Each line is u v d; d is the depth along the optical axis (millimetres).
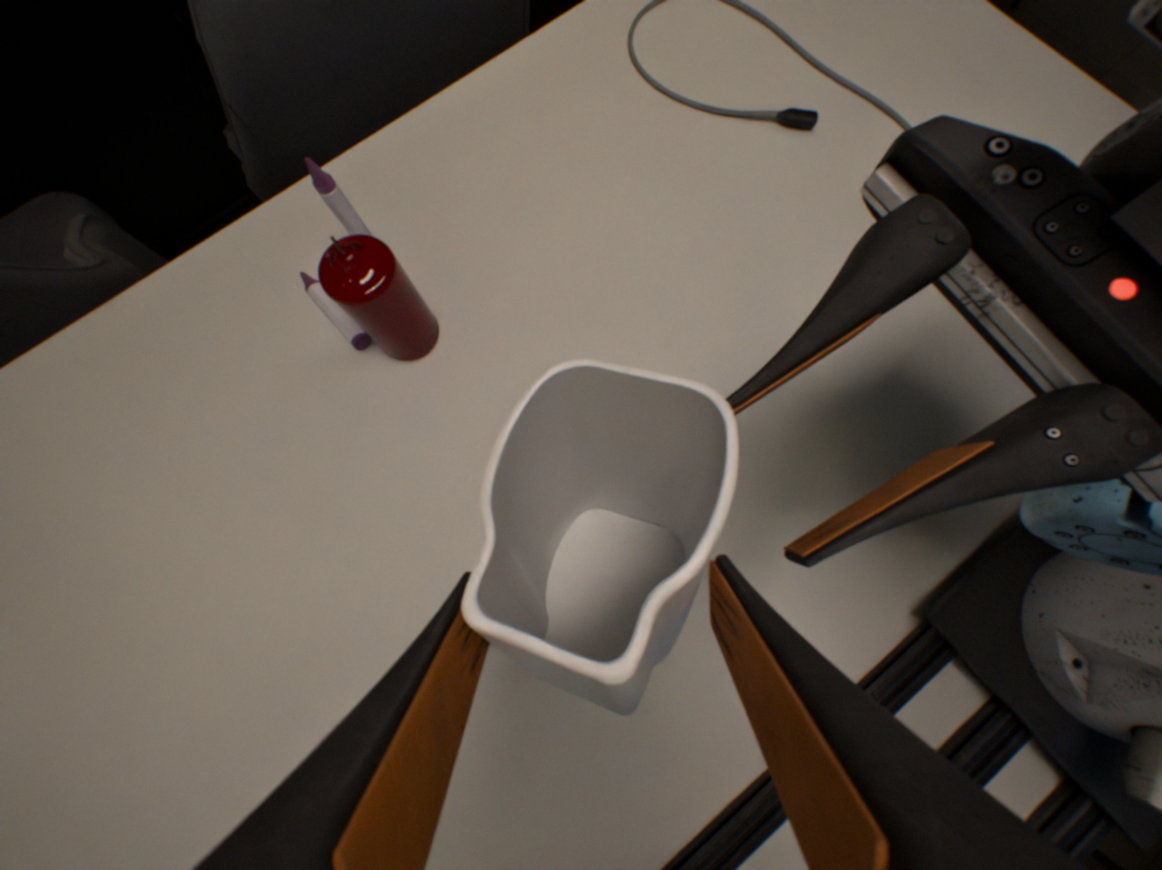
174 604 346
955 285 137
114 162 805
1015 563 315
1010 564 314
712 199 415
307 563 351
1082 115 426
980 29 451
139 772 321
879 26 454
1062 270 116
